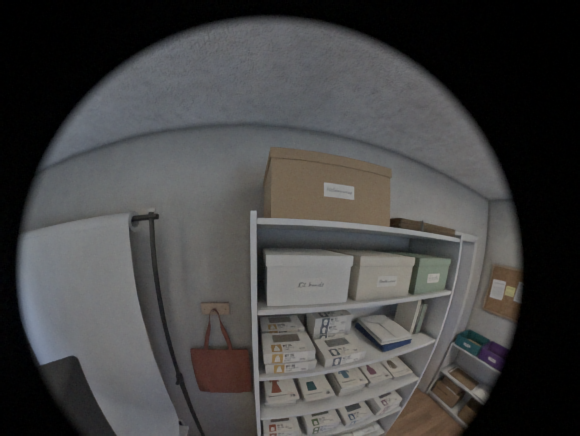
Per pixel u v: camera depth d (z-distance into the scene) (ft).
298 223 1.515
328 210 1.570
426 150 2.194
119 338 2.036
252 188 2.567
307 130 2.427
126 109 1.395
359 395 2.333
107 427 0.923
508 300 2.680
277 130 2.385
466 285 3.735
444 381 4.142
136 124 1.781
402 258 1.806
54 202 2.028
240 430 3.810
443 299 2.150
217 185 2.495
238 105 1.809
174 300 2.809
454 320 4.090
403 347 2.187
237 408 3.555
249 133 2.354
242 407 3.560
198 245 2.663
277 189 1.480
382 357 2.052
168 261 2.656
